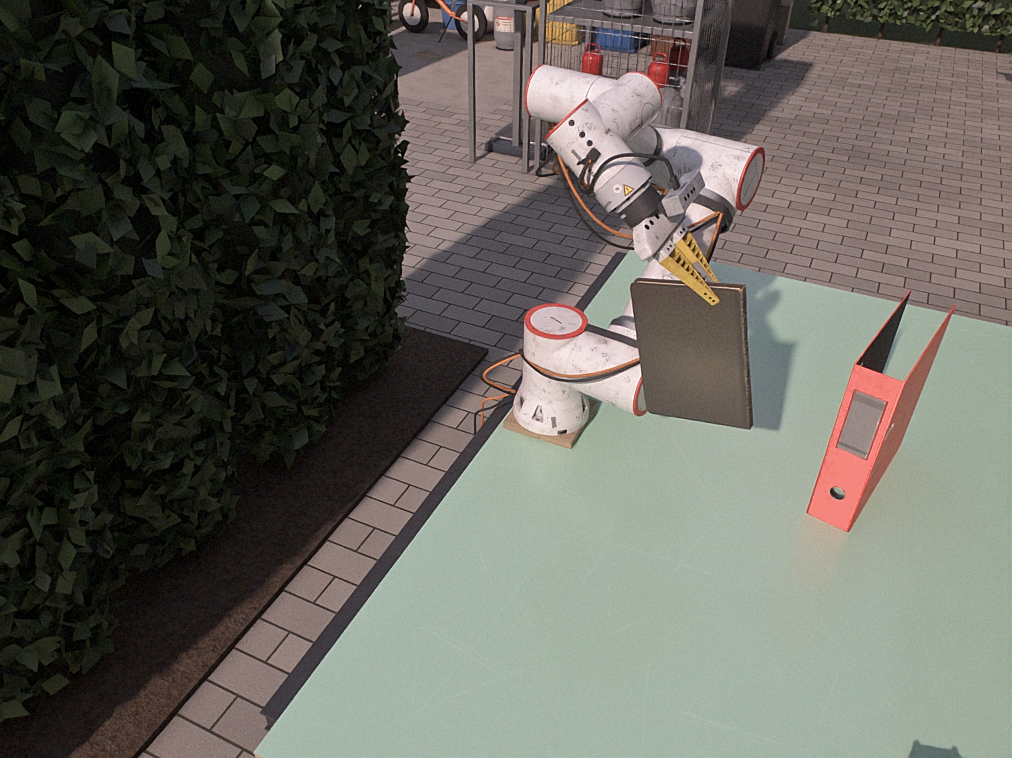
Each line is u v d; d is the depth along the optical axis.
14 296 1.484
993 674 1.172
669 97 4.109
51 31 1.438
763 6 5.888
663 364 1.276
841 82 5.960
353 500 2.462
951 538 1.381
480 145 4.870
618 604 1.263
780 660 1.186
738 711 1.121
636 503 1.438
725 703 1.130
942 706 1.130
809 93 5.744
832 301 2.000
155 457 1.929
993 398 1.694
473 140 4.572
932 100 5.651
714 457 1.537
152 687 1.954
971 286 3.585
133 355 1.747
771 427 1.610
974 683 1.160
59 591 1.699
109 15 1.467
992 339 1.873
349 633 1.215
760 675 1.166
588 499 1.445
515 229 3.980
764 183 4.465
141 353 1.750
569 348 1.449
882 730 1.101
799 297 2.014
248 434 2.701
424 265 3.679
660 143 1.496
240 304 2.054
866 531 1.391
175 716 1.916
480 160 4.682
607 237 3.923
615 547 1.356
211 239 1.909
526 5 4.062
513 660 1.181
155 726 1.875
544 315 1.503
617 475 1.495
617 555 1.342
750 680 1.159
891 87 5.877
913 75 6.121
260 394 2.284
